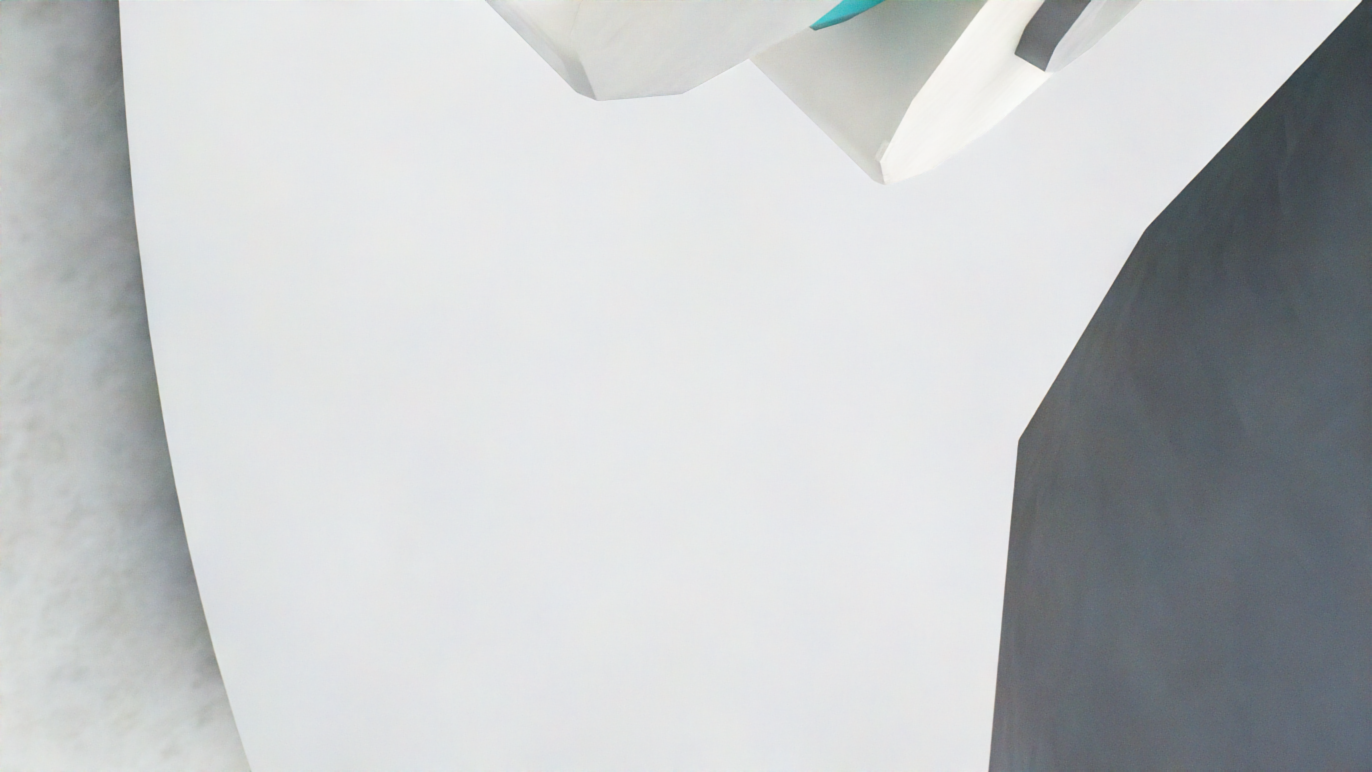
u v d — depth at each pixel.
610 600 0.201
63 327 0.309
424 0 0.205
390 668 0.246
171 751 0.352
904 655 0.171
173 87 0.256
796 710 0.183
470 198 0.205
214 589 0.300
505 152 0.199
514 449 0.208
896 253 0.163
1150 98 0.143
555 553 0.207
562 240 0.194
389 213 0.218
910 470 0.166
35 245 0.302
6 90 0.290
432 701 0.239
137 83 0.265
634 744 0.204
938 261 0.160
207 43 0.245
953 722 0.168
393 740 0.253
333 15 0.219
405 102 0.211
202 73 0.247
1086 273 0.150
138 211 0.277
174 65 0.254
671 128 0.180
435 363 0.217
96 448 0.321
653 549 0.194
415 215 0.214
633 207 0.186
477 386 0.211
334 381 0.237
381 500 0.235
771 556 0.181
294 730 0.289
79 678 0.337
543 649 0.213
